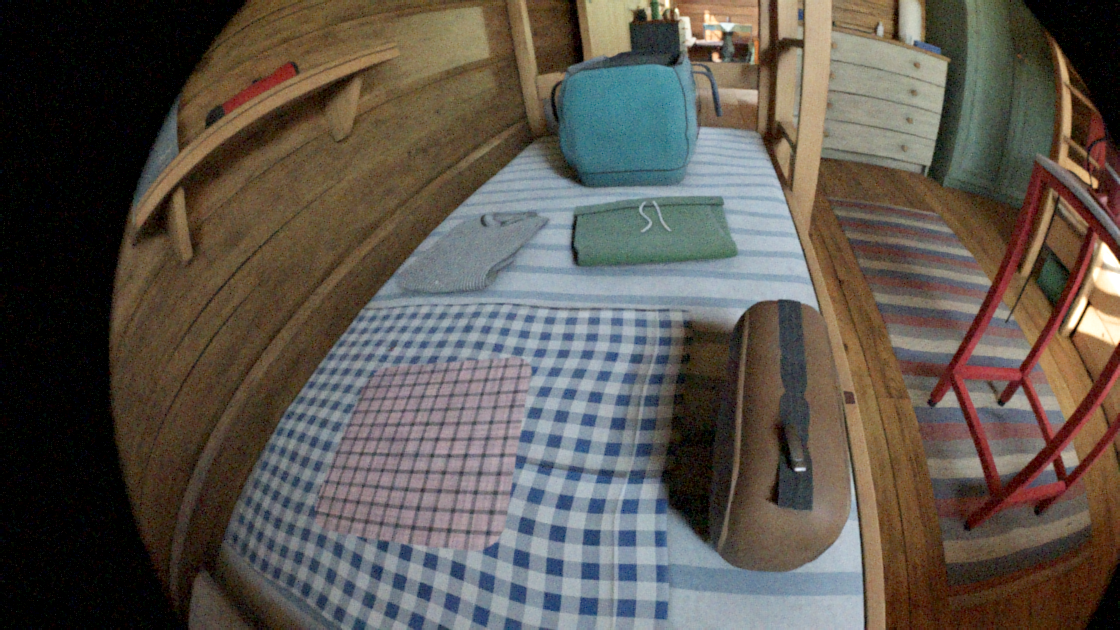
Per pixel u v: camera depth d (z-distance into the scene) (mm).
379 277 731
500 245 675
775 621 264
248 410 430
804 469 216
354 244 651
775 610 271
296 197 485
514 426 410
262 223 425
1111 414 600
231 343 395
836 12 1623
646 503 341
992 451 706
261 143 375
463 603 284
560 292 586
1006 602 459
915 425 803
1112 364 244
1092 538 423
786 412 252
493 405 433
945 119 1604
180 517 253
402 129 711
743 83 1083
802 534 210
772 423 248
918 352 952
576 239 666
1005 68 1067
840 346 521
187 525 262
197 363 327
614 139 746
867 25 1618
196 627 114
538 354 486
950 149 1631
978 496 642
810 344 298
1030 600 431
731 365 317
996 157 1506
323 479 373
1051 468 621
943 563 571
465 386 456
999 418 762
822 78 673
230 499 372
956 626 473
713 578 297
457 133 915
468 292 603
